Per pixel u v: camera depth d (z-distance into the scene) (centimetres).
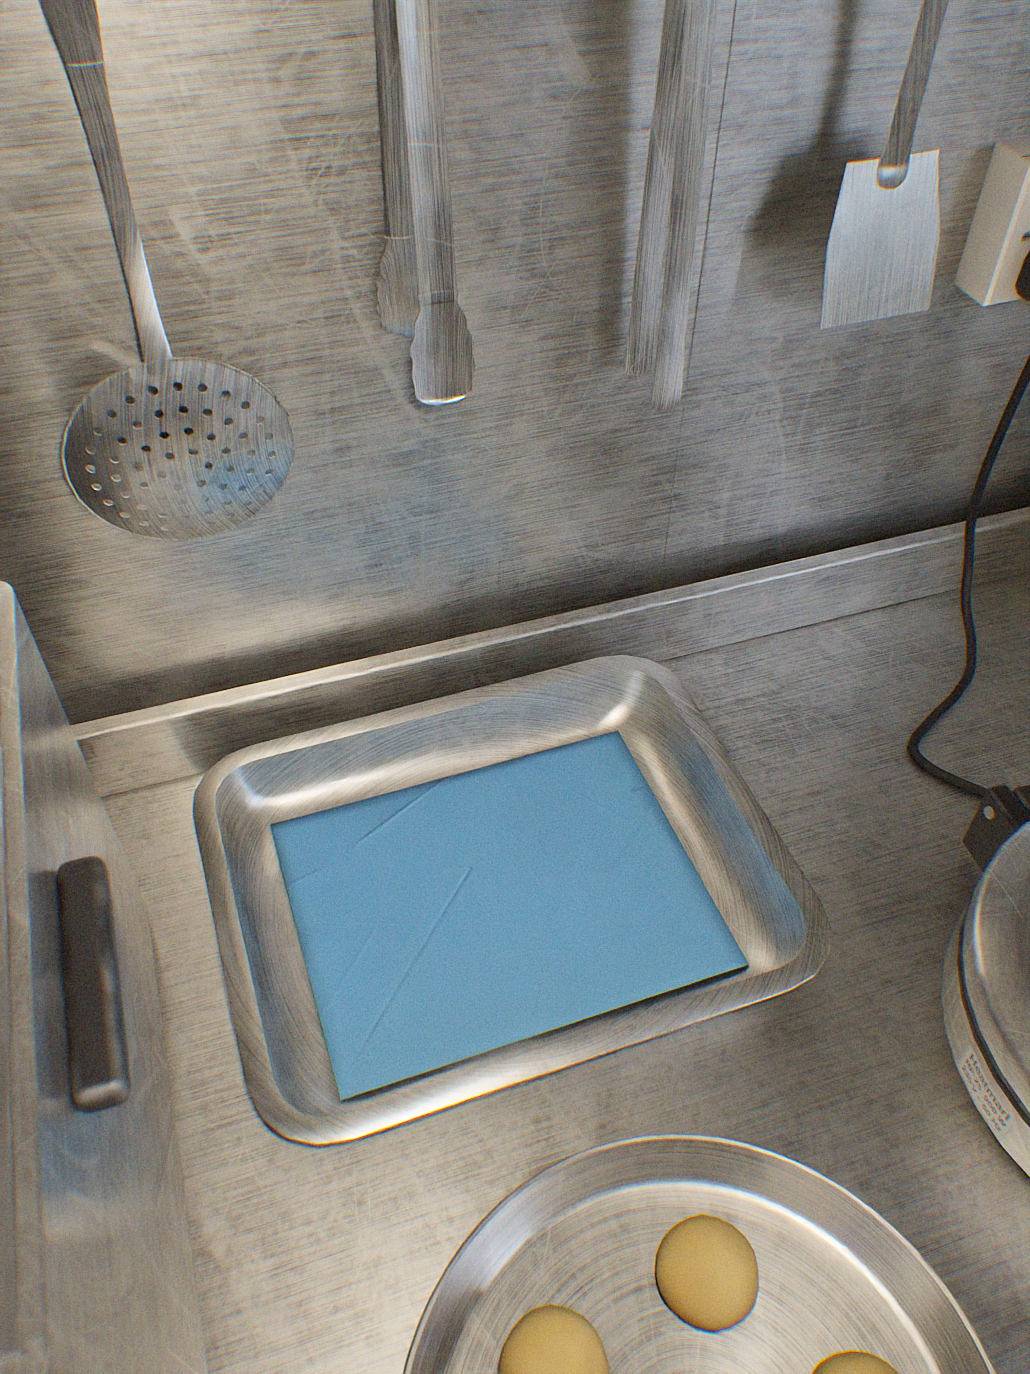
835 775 75.1
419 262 51.1
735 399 71.7
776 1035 62.3
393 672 74.2
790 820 72.5
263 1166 57.4
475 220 57.9
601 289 63.1
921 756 75.4
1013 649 83.4
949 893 68.8
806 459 77.4
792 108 59.2
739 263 64.6
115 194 49.1
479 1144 58.2
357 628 74.9
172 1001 63.7
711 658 82.7
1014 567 88.3
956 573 86.4
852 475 79.9
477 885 68.6
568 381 66.6
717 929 66.6
